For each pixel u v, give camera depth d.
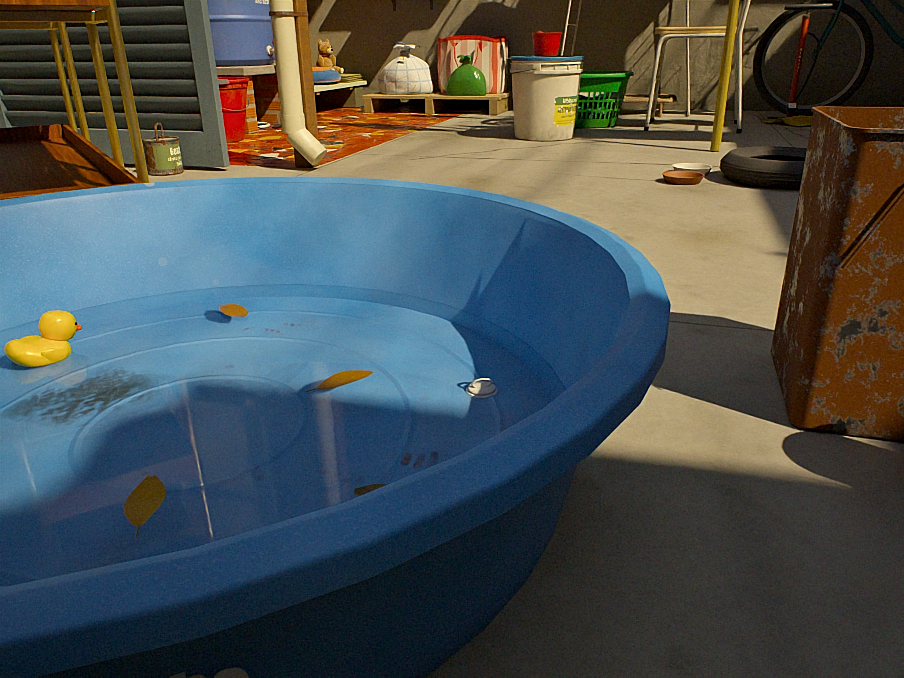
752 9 4.054
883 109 0.863
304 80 2.401
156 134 2.374
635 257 0.697
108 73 2.462
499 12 4.445
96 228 1.051
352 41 4.779
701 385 0.920
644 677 0.502
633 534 0.647
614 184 2.180
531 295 0.907
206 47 2.310
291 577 0.302
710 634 0.537
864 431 0.789
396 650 0.451
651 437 0.802
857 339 0.753
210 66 2.333
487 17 4.476
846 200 0.706
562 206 1.905
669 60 4.277
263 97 3.811
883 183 0.689
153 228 1.090
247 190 1.116
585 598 0.573
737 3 2.558
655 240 1.576
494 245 0.972
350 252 1.119
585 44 4.375
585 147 2.917
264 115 3.850
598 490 0.710
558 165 2.514
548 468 0.385
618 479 0.727
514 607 0.565
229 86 3.051
